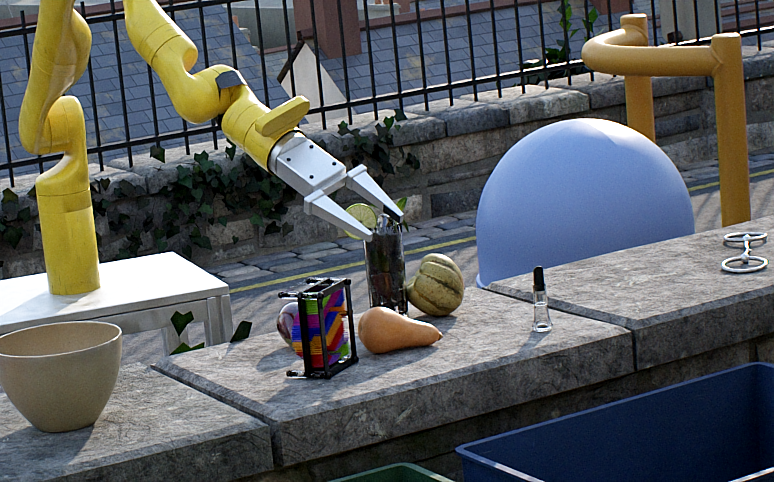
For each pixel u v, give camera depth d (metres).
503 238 4.006
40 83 3.265
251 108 2.874
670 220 3.950
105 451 2.593
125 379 2.933
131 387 2.891
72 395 2.654
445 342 2.931
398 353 2.900
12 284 3.559
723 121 5.150
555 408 2.883
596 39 5.574
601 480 2.835
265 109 2.877
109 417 2.747
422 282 3.051
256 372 2.890
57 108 3.384
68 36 3.152
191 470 2.614
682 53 5.194
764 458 2.957
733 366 3.018
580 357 2.867
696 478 2.912
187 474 2.612
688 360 2.977
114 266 3.616
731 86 5.123
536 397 2.840
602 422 2.826
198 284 3.394
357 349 2.948
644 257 3.313
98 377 2.664
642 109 5.840
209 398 2.784
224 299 3.365
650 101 5.848
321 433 2.692
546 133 4.059
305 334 2.809
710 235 3.424
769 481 2.478
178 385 2.878
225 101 2.932
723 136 5.158
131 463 2.576
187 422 2.682
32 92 3.304
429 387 2.758
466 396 2.788
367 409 2.719
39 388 2.647
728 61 5.113
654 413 2.865
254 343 3.058
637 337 2.912
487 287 3.271
